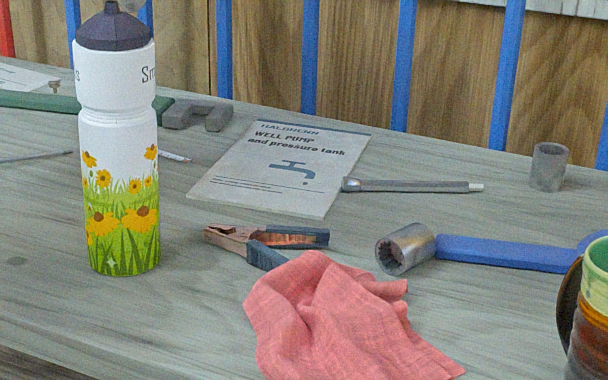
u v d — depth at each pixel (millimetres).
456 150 969
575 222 820
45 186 867
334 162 923
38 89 1121
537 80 1024
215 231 761
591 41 979
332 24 1111
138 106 661
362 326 625
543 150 887
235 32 1178
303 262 693
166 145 965
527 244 755
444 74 1071
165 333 648
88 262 733
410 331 654
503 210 839
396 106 1038
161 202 841
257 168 906
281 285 681
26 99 1045
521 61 1023
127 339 641
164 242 771
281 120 1040
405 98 1032
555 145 883
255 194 851
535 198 864
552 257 736
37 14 1318
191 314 671
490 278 727
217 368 612
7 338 680
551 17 988
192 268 732
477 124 1079
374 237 786
